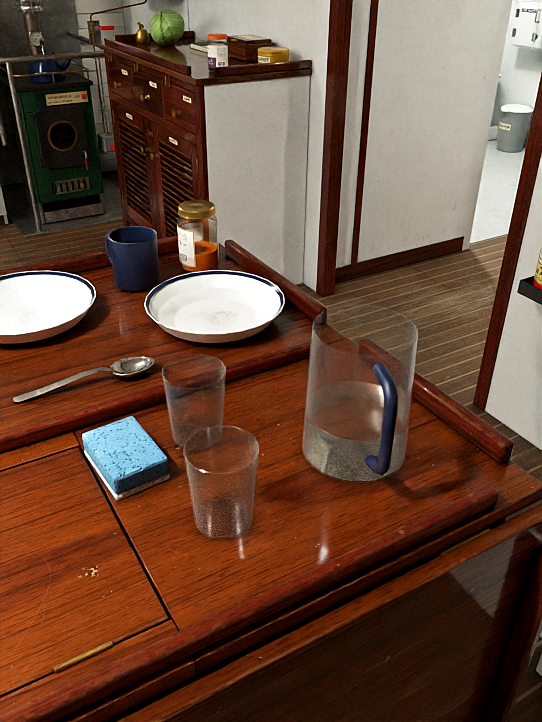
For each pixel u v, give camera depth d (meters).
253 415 0.854
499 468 0.771
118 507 0.714
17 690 0.540
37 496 0.727
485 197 3.874
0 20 3.562
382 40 2.446
